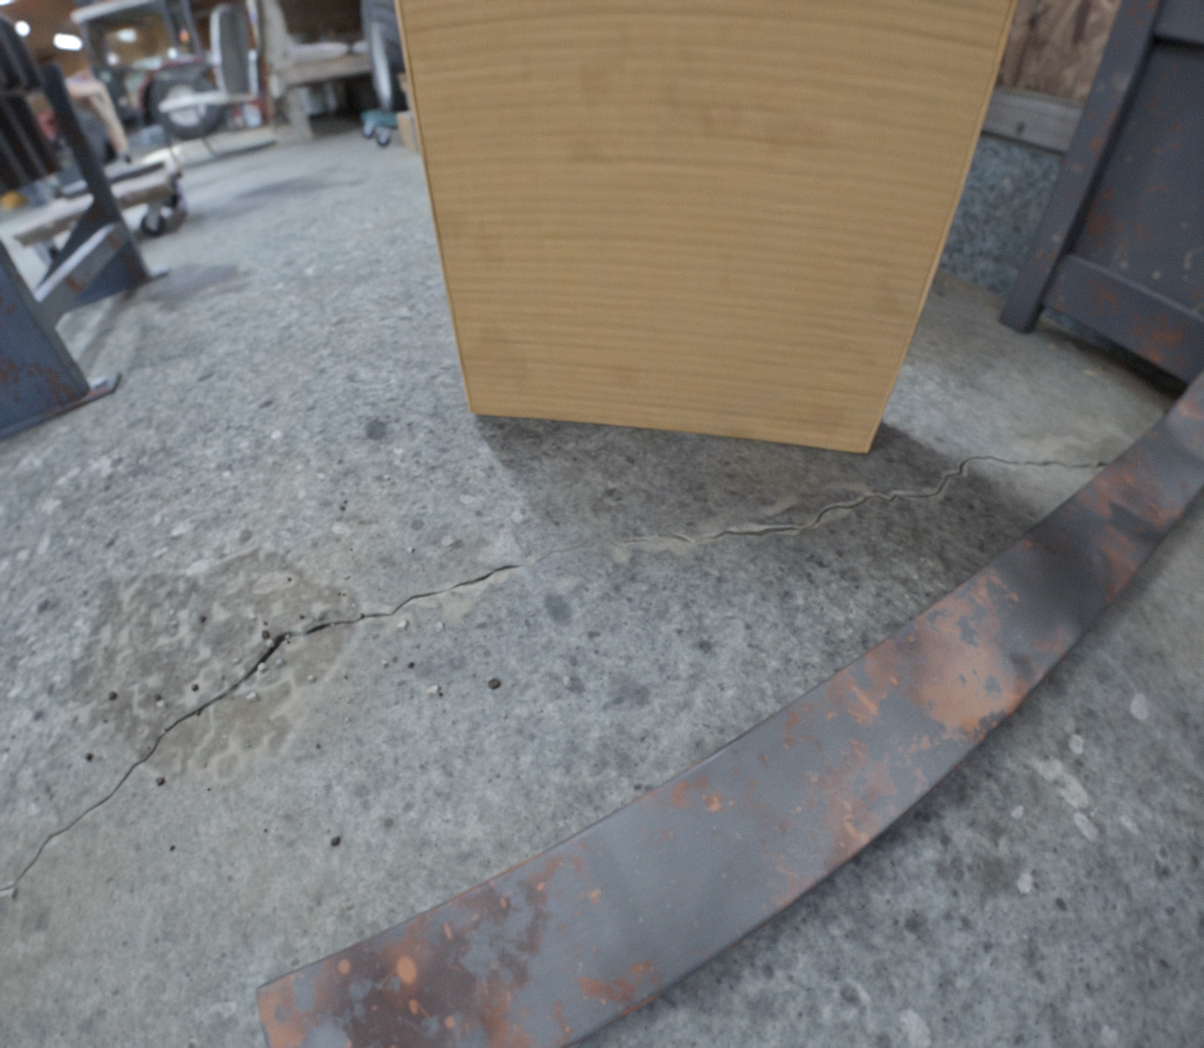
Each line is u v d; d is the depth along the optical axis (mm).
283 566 383
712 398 442
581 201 342
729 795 240
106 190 816
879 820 224
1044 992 184
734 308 378
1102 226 512
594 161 320
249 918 222
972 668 274
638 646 330
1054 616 293
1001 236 708
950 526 393
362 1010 187
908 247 318
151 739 286
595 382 453
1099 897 207
